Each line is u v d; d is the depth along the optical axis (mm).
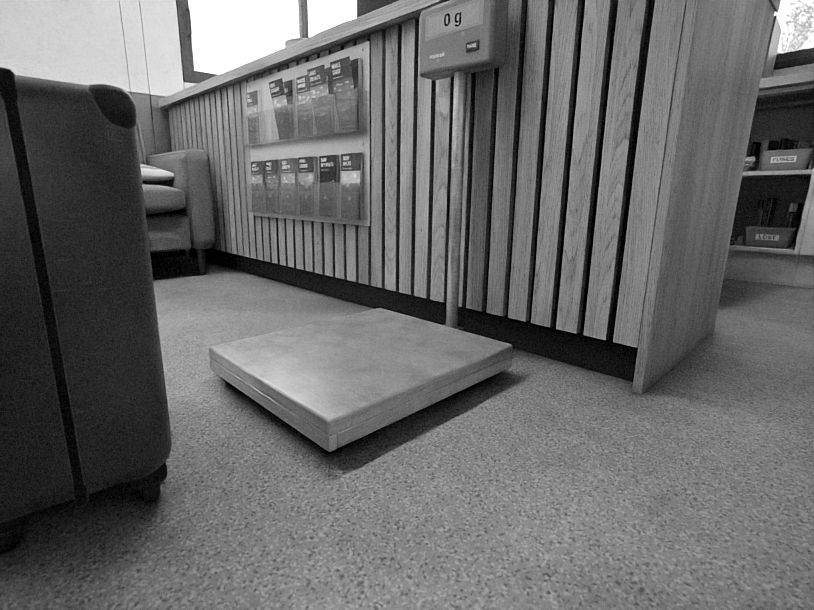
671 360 1088
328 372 866
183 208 2147
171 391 959
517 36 1033
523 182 1080
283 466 703
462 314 1352
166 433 604
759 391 979
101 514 595
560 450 752
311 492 643
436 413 877
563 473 690
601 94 926
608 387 995
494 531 571
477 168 1167
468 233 1239
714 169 1062
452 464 713
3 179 447
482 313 1298
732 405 913
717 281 1304
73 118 469
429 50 1099
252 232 2100
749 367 1113
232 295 1828
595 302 999
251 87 1904
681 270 1011
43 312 485
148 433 575
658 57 841
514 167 1104
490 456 735
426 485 661
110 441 548
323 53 1538
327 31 1449
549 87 998
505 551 539
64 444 520
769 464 717
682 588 491
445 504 621
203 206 2138
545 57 998
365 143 1449
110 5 2412
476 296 1233
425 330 1128
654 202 884
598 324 1002
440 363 915
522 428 822
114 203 506
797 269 2077
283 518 591
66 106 464
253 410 881
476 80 1128
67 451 524
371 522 586
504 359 1017
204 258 2246
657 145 865
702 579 503
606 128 926
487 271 1216
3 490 496
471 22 1003
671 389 986
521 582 496
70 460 526
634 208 912
